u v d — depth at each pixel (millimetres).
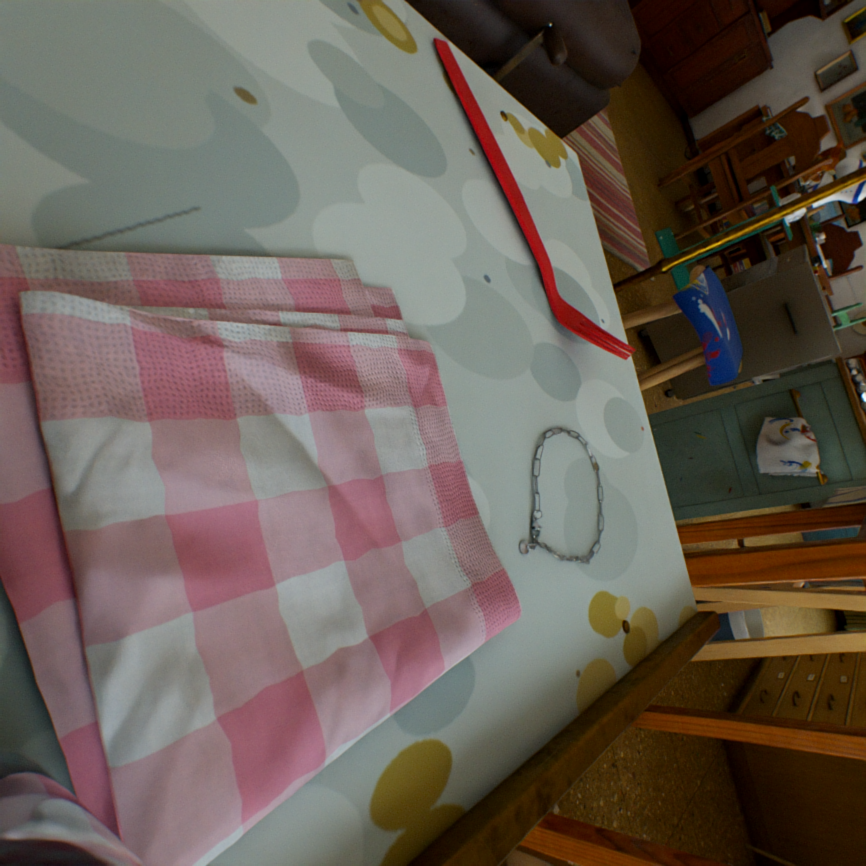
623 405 332
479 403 216
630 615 265
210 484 120
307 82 189
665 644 278
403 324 190
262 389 137
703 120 5388
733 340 1419
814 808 1826
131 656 95
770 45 4993
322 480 144
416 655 144
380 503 157
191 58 153
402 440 171
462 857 136
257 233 154
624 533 285
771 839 1913
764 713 1967
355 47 217
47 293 100
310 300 160
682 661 269
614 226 2726
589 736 191
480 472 204
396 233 205
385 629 142
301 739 115
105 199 124
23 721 90
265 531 127
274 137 170
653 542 311
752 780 1954
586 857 615
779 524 801
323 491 143
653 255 3181
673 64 4669
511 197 277
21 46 119
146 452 110
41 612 91
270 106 172
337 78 203
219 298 137
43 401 97
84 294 113
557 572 226
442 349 207
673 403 2686
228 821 99
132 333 114
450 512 179
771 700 2064
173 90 146
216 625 111
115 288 118
